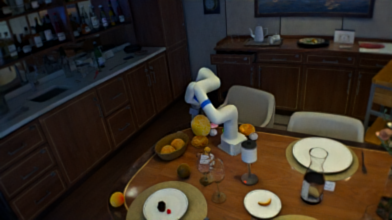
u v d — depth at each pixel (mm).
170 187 1323
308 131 1720
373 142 1847
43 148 2071
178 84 3813
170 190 1284
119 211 1226
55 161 2185
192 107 1760
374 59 2432
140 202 1257
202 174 1384
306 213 1089
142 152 2905
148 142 3070
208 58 3849
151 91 3249
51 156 2145
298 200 1158
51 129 2117
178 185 1328
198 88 1428
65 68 2602
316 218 1058
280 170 1343
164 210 1179
